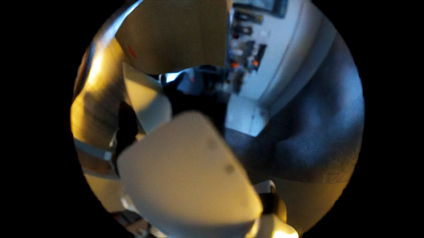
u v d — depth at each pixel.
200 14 0.072
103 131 0.094
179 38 0.106
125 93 0.174
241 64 2.505
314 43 0.588
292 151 0.166
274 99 3.181
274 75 2.269
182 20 0.074
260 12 0.757
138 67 0.169
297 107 0.314
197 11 0.065
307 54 1.028
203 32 0.108
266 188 0.069
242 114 3.478
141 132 0.216
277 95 2.928
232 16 0.941
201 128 0.052
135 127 0.072
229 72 2.870
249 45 1.813
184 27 0.089
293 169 0.129
